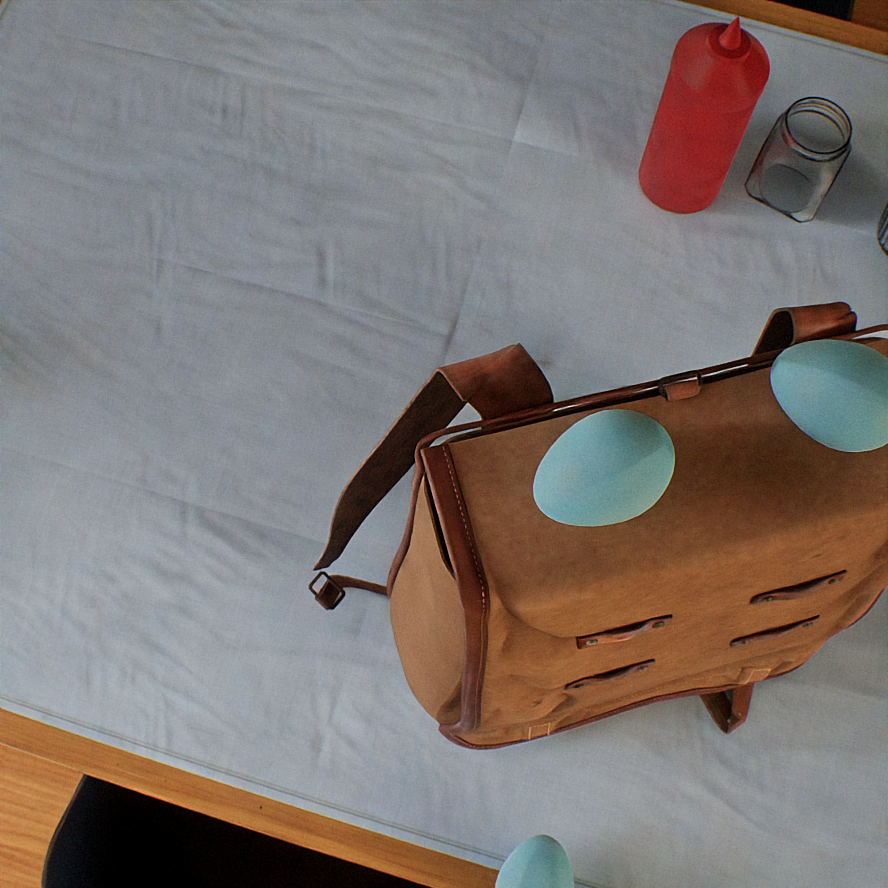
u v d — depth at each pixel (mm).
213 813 1042
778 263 1184
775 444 733
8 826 1783
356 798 1039
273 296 1194
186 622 1095
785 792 1024
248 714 1066
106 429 1157
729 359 1154
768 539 719
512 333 1171
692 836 1016
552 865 961
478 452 739
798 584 781
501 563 717
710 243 1194
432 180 1228
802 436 732
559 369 1157
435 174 1231
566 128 1242
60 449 1152
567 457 685
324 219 1219
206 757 1056
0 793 1799
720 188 1197
